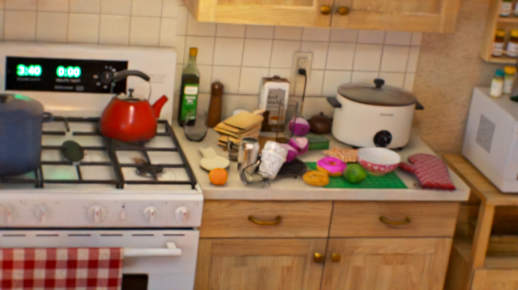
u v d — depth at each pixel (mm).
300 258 3801
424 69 4326
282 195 3652
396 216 3822
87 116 3961
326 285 3860
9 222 3369
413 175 3877
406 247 3880
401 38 4244
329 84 4245
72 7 3894
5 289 3404
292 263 3797
